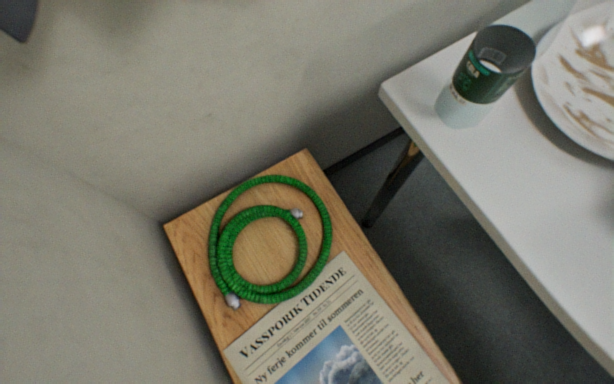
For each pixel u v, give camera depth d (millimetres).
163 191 703
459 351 1016
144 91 462
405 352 604
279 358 601
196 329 662
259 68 545
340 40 599
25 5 256
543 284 380
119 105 459
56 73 381
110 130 488
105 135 491
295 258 664
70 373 317
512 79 349
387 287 646
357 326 618
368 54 687
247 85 564
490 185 419
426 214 1159
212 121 594
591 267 386
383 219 1152
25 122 413
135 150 552
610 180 422
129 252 559
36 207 395
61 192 461
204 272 656
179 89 492
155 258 655
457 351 1016
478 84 364
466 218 1154
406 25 675
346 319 622
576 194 415
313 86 674
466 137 442
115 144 517
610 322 369
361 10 564
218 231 673
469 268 1098
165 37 411
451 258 1108
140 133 525
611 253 392
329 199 706
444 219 1153
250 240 677
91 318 378
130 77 432
